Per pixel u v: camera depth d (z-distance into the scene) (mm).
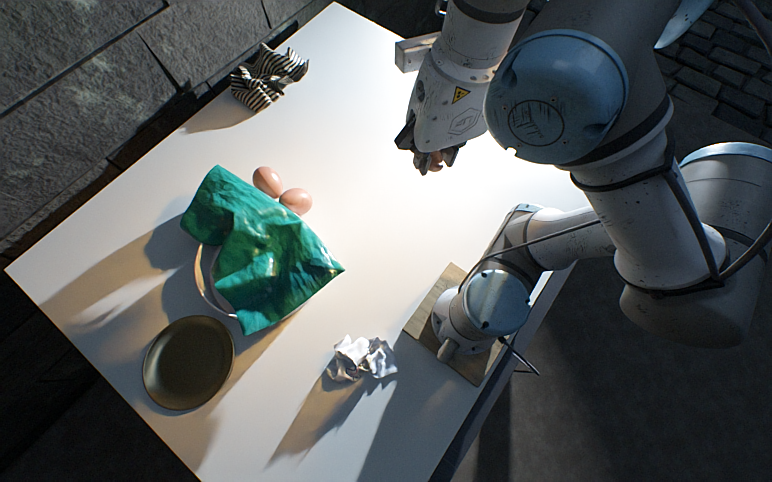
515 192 742
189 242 696
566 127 150
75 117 699
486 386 599
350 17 949
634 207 193
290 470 549
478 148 785
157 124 849
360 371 587
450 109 328
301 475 546
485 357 598
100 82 698
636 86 150
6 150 642
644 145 164
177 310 644
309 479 544
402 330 632
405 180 753
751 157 261
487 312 423
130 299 652
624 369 1271
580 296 1373
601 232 354
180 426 572
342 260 683
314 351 617
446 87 302
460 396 590
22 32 567
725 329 220
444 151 460
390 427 572
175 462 1155
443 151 463
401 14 1421
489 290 434
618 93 139
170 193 738
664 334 253
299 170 761
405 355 615
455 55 284
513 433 1191
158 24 720
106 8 636
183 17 751
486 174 759
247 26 886
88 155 763
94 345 620
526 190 744
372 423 574
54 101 656
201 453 557
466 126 368
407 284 665
